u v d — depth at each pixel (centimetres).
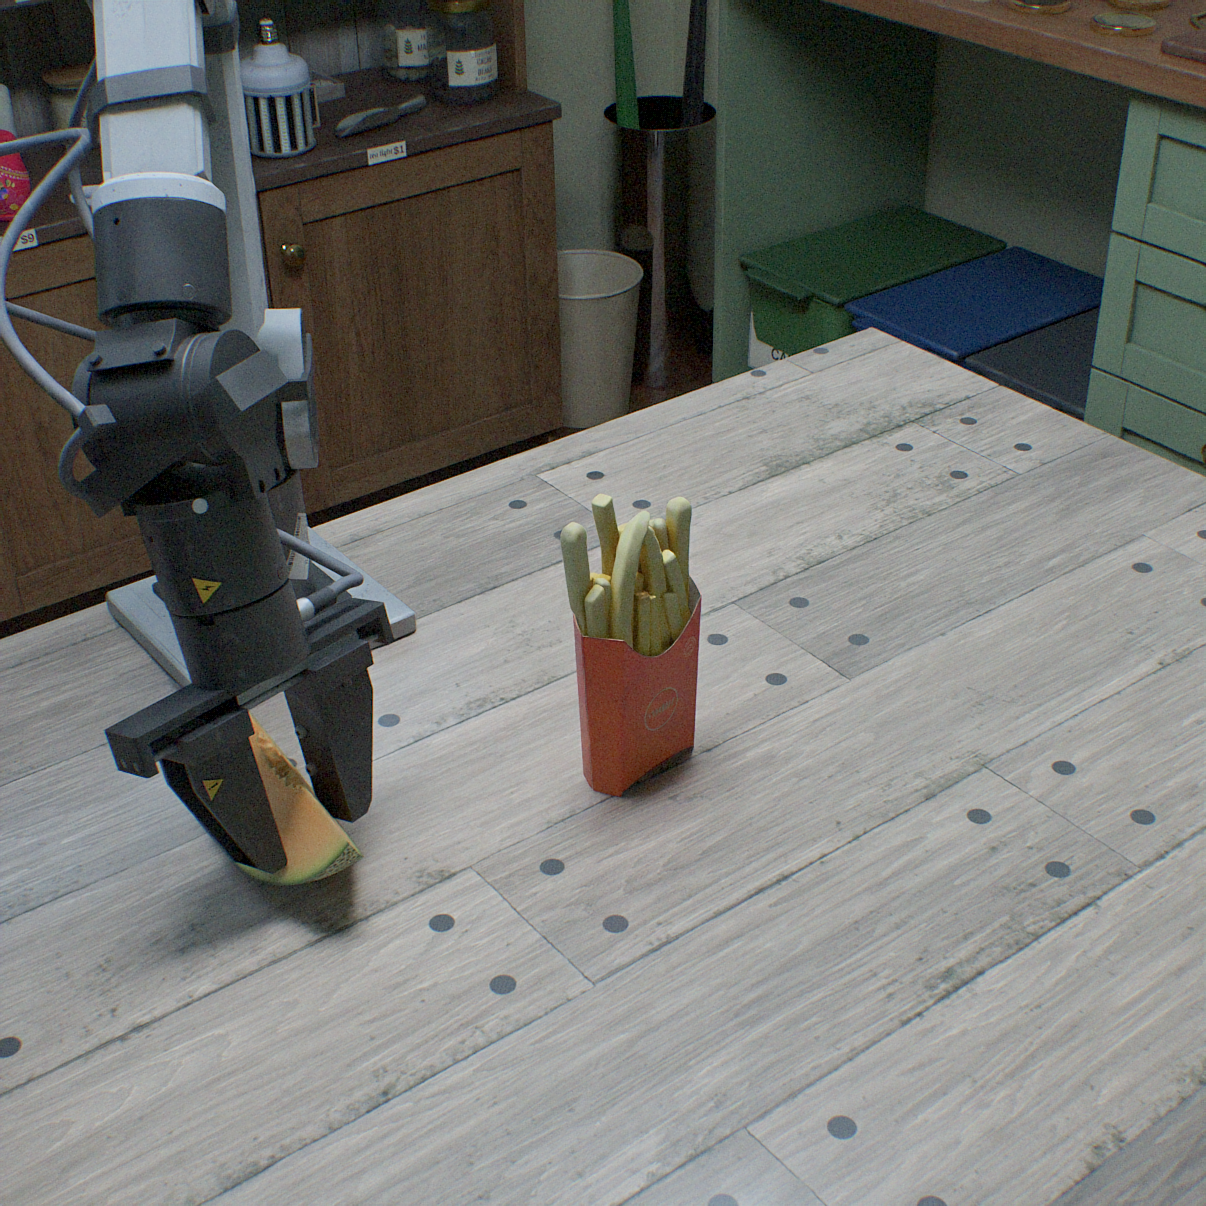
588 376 304.5
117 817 91.1
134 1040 78.1
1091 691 99.2
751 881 86.3
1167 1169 71.4
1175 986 79.9
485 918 84.3
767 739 95.9
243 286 93.9
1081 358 226.5
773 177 257.4
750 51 244.5
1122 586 108.4
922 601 107.3
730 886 86.0
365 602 87.3
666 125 317.6
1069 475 120.3
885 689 99.6
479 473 121.9
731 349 267.5
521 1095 75.1
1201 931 82.9
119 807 91.8
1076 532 113.9
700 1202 70.3
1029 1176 71.2
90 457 77.3
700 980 80.7
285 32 271.8
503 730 96.9
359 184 251.8
